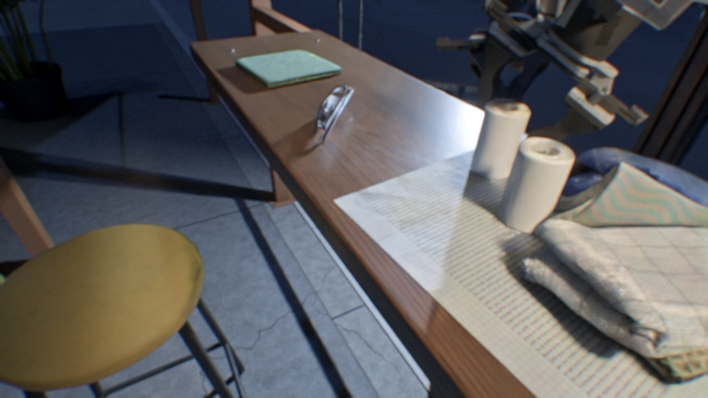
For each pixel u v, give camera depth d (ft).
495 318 0.891
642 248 0.871
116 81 10.893
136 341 1.742
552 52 1.109
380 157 1.488
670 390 0.761
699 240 0.896
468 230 1.144
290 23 3.874
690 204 0.944
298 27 3.739
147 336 1.767
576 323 0.885
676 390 0.761
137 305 1.891
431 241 1.101
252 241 5.637
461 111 1.870
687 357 0.745
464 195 1.291
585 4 1.009
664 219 0.949
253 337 4.348
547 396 0.746
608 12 0.968
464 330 0.864
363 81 2.187
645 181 0.948
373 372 4.043
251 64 2.272
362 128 1.692
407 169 1.420
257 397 3.806
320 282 5.030
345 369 4.063
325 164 1.436
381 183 1.339
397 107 1.892
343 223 1.159
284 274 5.129
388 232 1.129
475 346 0.832
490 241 1.107
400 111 1.853
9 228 5.749
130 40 14.465
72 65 11.947
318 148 1.535
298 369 4.052
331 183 1.334
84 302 1.899
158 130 8.474
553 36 1.090
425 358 0.855
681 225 0.960
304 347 4.261
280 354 4.186
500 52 1.228
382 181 1.351
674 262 0.836
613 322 0.773
